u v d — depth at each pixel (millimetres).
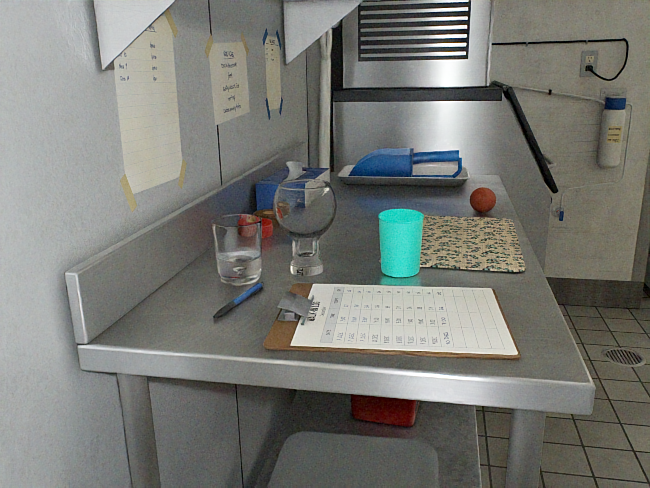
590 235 2931
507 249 1103
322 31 1675
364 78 2234
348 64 2231
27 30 668
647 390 2259
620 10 2622
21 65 660
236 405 1431
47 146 709
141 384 814
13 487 675
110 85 837
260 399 1629
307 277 990
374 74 2223
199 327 808
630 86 2702
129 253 857
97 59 804
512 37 2738
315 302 872
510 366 690
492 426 2056
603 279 2982
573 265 2991
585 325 2820
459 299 873
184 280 987
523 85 2790
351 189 1671
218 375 737
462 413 1735
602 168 2829
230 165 1325
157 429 1024
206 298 909
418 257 981
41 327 712
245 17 1383
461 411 1745
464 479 1461
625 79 2698
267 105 1566
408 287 923
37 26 684
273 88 1615
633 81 2694
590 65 2693
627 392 2249
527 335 766
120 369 764
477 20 2100
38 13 684
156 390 1014
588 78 2727
